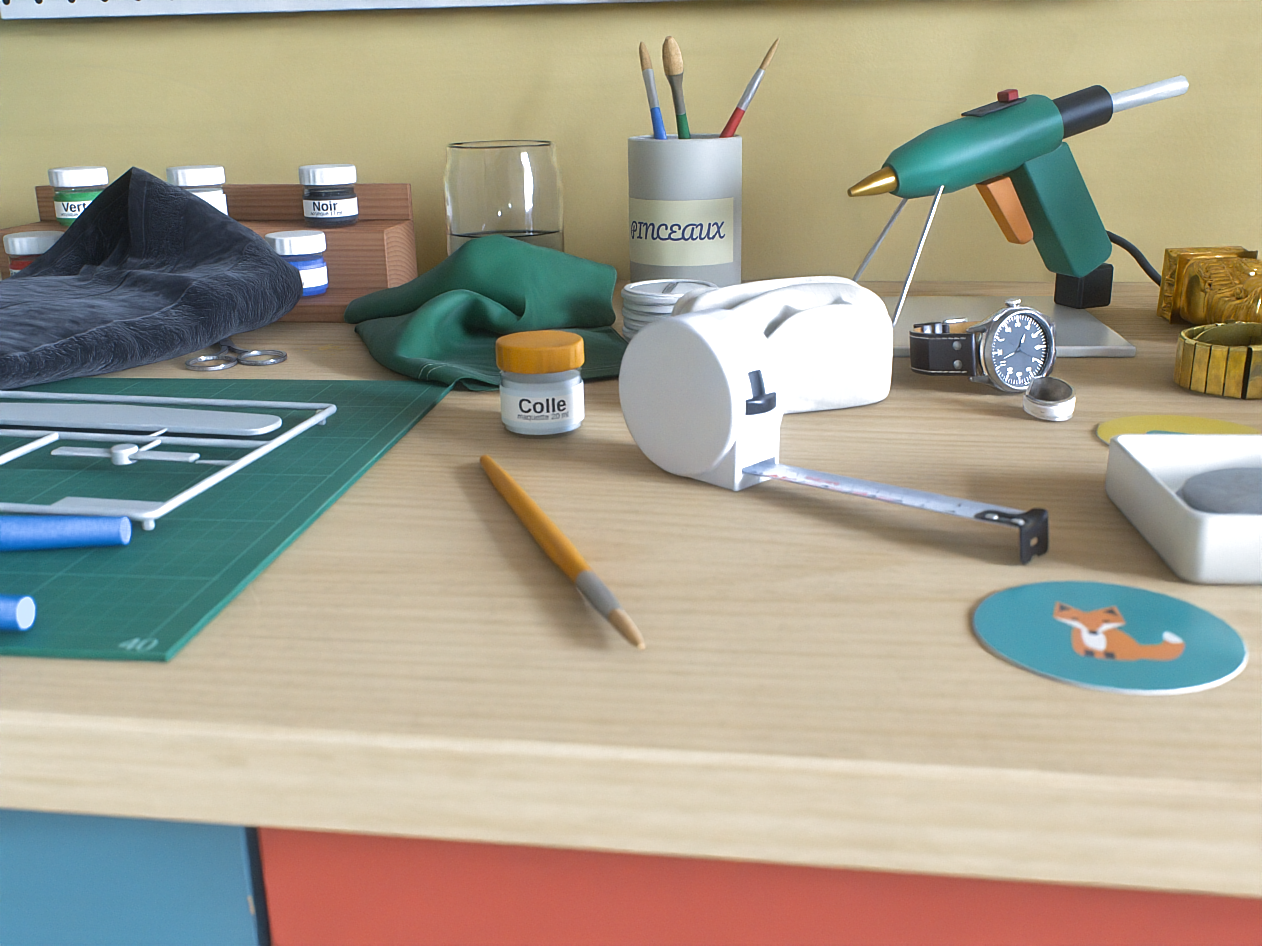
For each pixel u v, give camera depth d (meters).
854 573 0.379
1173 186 0.844
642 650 0.331
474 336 0.681
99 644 0.335
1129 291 0.826
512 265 0.674
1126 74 0.828
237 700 0.309
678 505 0.440
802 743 0.284
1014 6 0.825
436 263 0.936
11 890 0.358
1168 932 0.305
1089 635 0.333
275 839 0.336
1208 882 0.271
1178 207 0.848
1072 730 0.288
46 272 0.775
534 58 0.880
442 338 0.662
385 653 0.333
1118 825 0.270
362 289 0.822
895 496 0.422
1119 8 0.816
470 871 0.330
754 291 0.590
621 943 0.330
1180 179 0.842
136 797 0.306
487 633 0.343
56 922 0.359
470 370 0.612
